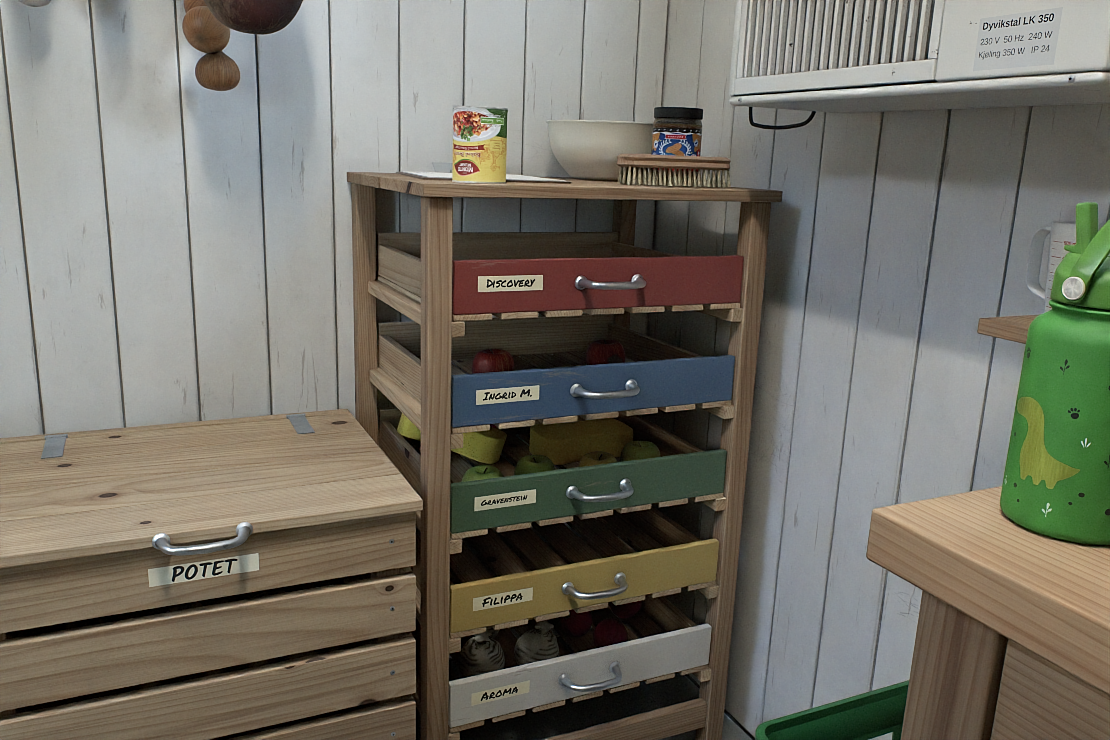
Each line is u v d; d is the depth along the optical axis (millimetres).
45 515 1120
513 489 1348
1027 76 856
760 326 1580
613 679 1468
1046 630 439
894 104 1135
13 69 1339
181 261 1499
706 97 1679
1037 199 1081
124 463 1309
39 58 1349
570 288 1310
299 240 1573
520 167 1717
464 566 1585
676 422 1853
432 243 1198
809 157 1437
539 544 1686
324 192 1572
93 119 1398
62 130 1384
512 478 1345
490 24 1628
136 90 1413
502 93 1668
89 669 1091
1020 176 1104
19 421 1452
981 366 1169
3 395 1433
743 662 1697
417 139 1620
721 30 1623
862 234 1344
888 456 1328
